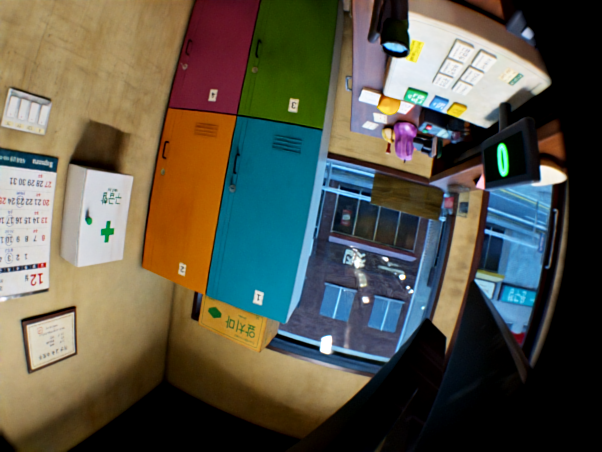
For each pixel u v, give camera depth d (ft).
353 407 0.167
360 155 5.664
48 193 3.200
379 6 0.922
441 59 1.246
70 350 3.759
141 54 4.389
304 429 5.808
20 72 2.383
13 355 2.653
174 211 5.236
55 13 2.581
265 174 4.710
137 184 5.069
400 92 1.884
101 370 4.596
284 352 6.021
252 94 4.815
